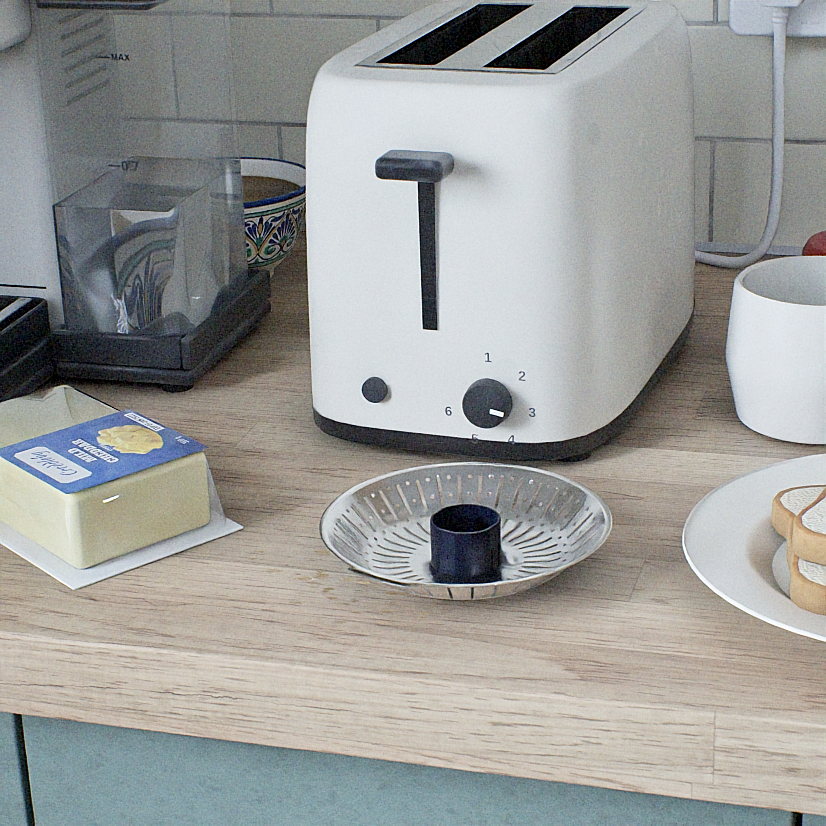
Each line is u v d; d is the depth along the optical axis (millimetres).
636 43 994
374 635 816
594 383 962
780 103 1200
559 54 1076
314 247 973
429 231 934
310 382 1095
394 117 928
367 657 799
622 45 990
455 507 879
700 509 876
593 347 955
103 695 828
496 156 915
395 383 972
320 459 992
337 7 1309
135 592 861
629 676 777
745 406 997
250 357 1136
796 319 957
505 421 958
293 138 1353
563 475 963
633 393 1006
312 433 1025
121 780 894
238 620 833
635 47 985
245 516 931
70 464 894
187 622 833
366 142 936
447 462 983
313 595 852
